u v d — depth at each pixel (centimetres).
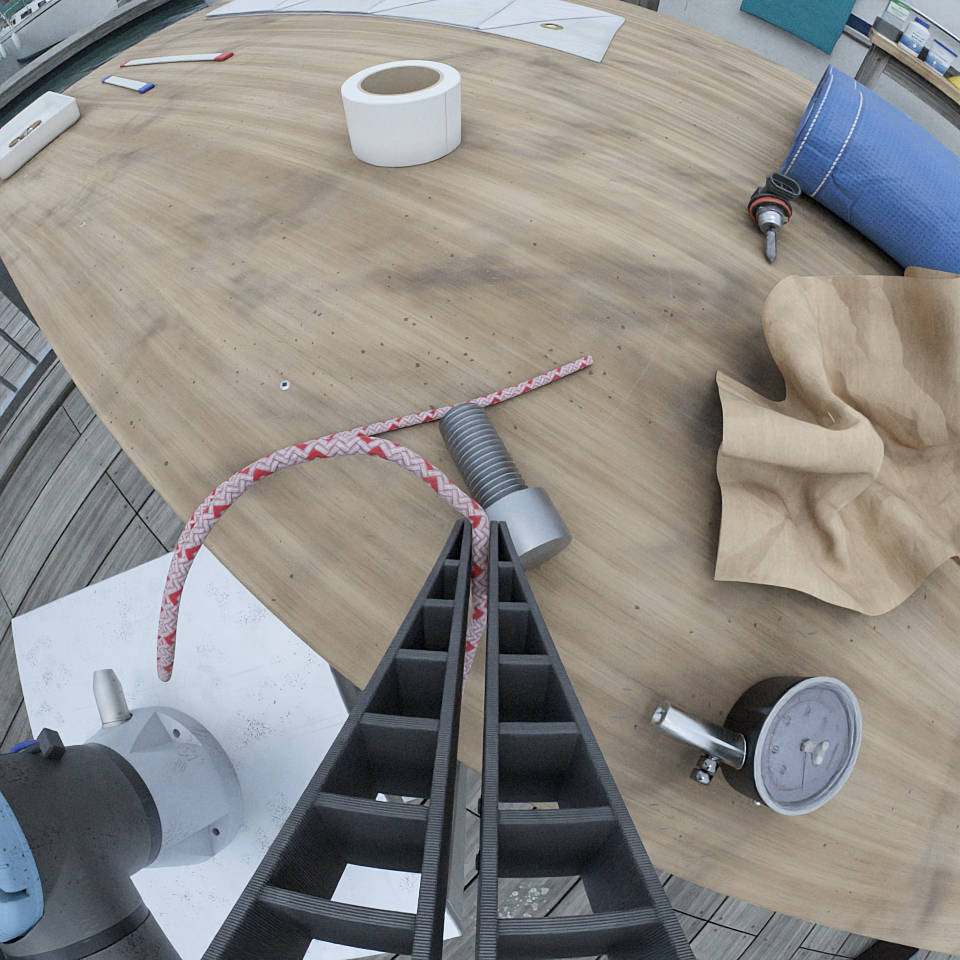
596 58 35.4
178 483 18.6
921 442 16.8
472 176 26.2
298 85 32.6
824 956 53.1
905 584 15.3
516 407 20.2
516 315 22.0
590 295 22.6
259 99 31.9
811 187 25.3
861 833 12.7
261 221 24.7
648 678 16.2
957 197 17.6
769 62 43.1
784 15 115.2
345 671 16.1
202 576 31.4
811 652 16.3
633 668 16.3
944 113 77.2
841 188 23.2
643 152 28.3
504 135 28.3
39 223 27.1
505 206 25.1
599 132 29.0
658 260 23.9
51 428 104.1
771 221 23.8
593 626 16.9
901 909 10.2
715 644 16.6
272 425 19.7
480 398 19.8
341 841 5.1
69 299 23.0
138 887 20.8
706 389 20.8
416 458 10.7
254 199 25.6
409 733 6.0
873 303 17.2
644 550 18.0
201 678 28.6
